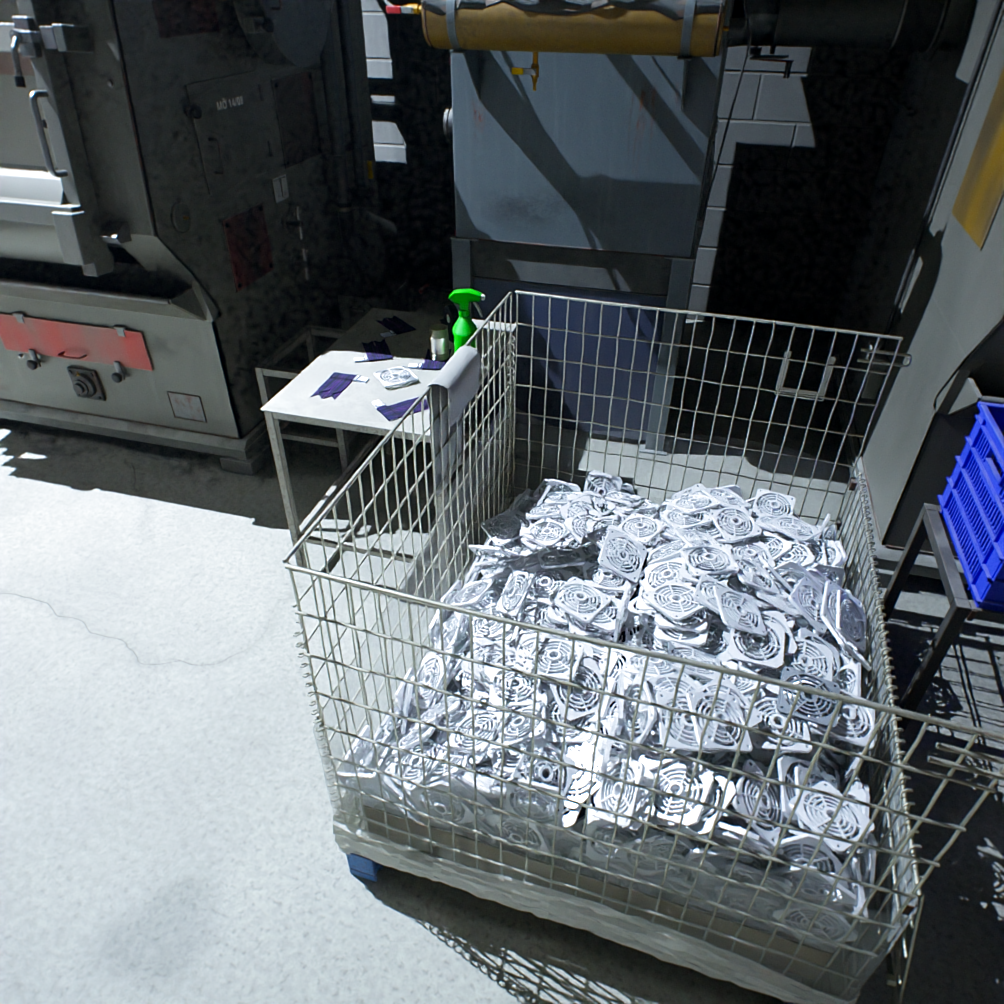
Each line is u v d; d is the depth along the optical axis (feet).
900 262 8.691
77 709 6.405
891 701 4.470
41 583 7.706
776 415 10.625
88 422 9.698
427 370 7.320
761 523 6.342
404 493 9.034
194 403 9.070
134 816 5.602
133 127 6.699
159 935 4.916
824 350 12.427
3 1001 4.602
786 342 12.687
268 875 5.242
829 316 12.786
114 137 6.813
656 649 5.020
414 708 5.423
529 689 4.856
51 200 6.977
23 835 5.478
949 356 6.544
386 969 4.754
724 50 7.224
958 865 5.313
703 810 3.985
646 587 5.445
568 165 8.079
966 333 6.235
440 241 13.959
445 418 5.569
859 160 11.338
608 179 8.047
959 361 6.286
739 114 11.429
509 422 7.335
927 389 6.977
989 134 6.439
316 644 7.024
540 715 4.755
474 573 6.381
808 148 11.434
